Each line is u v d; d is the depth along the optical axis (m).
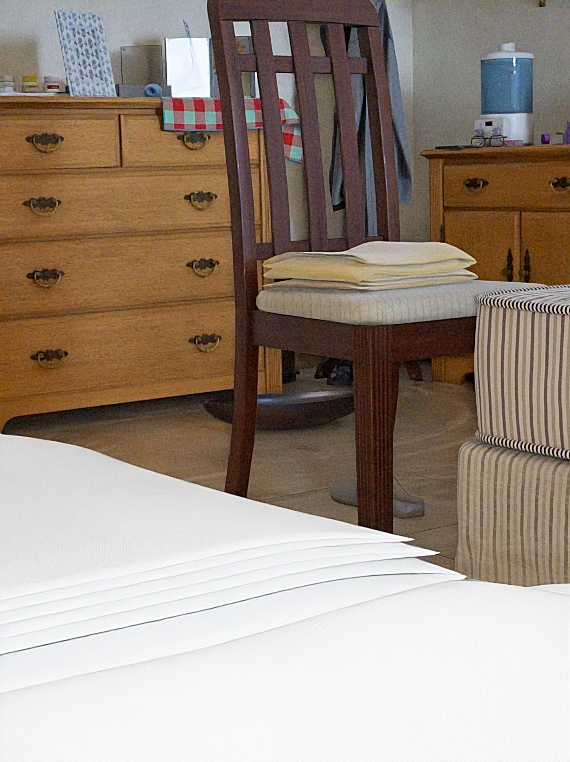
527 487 2.162
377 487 2.645
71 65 4.140
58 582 0.681
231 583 0.696
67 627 0.643
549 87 4.888
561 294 2.255
